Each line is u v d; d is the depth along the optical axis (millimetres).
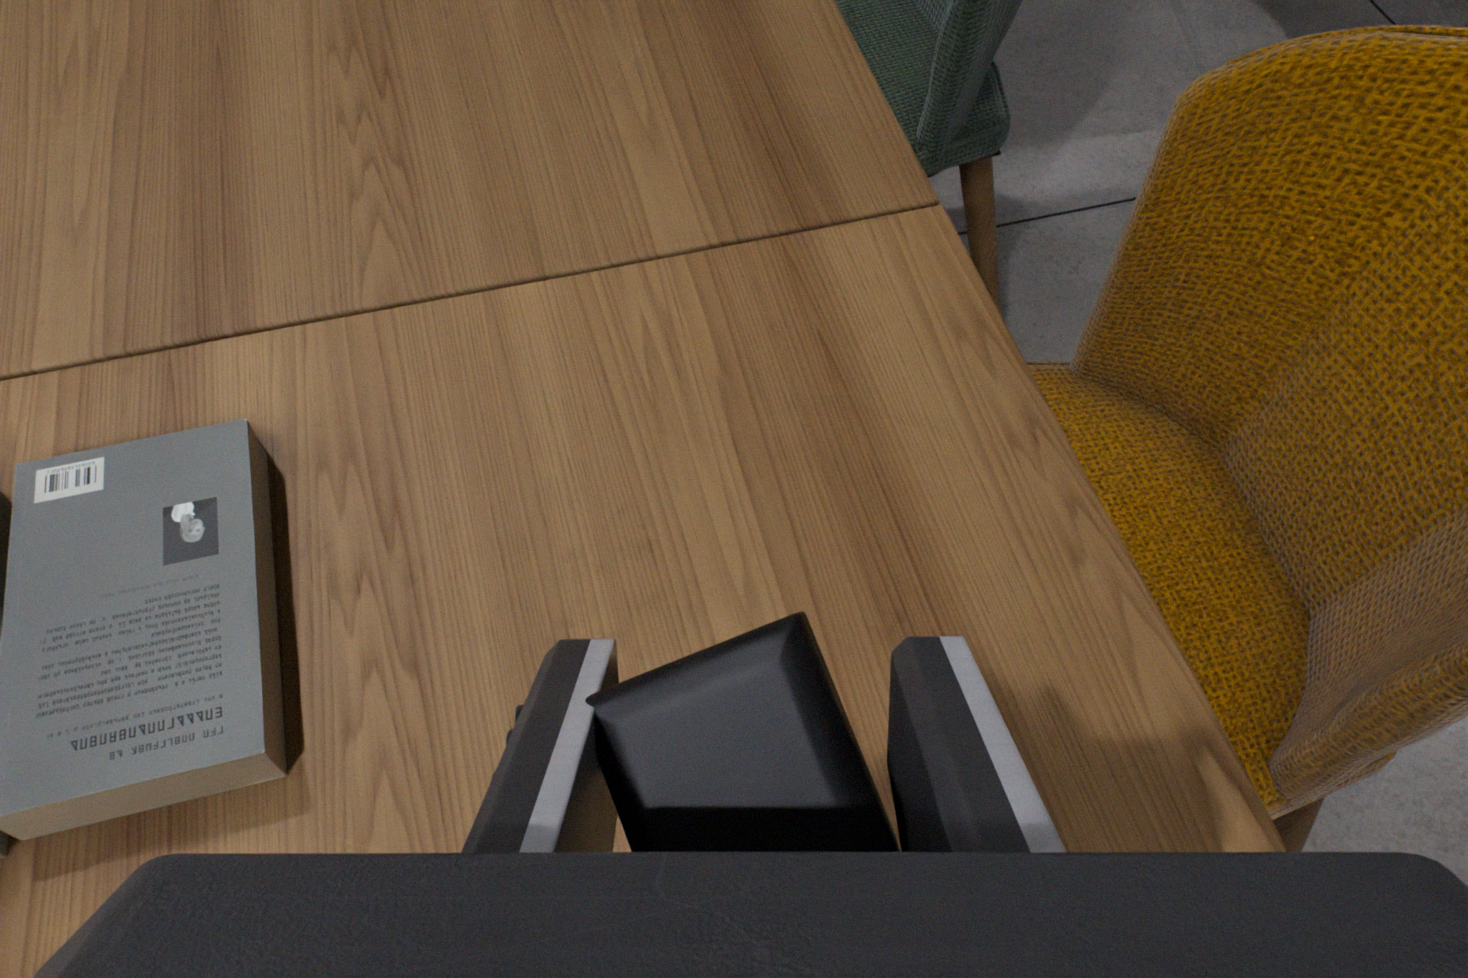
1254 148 782
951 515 565
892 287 649
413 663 522
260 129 726
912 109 1179
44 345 628
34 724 475
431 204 688
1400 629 722
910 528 560
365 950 73
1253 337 863
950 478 577
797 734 121
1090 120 1879
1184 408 941
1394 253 764
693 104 738
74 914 462
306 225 679
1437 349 745
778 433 593
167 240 672
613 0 799
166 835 479
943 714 121
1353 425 806
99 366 619
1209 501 915
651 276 655
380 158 711
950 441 589
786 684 122
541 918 75
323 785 491
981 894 76
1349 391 807
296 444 590
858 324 634
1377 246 774
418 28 783
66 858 474
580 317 638
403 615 535
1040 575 546
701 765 122
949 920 74
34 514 532
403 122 729
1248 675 831
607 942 73
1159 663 520
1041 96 1913
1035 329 1632
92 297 648
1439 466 739
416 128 726
